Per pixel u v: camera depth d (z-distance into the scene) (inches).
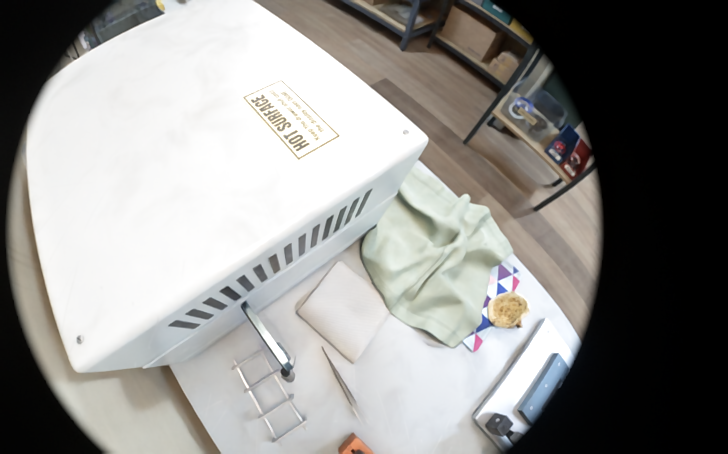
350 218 11.09
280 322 15.54
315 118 9.63
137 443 9.34
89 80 10.71
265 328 9.33
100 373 10.32
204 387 14.02
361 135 9.37
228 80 10.46
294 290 16.30
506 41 68.65
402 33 72.74
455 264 15.97
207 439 14.63
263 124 9.49
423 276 15.90
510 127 49.91
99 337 6.50
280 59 11.06
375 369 14.59
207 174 8.59
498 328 15.48
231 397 13.86
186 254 7.50
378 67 72.86
